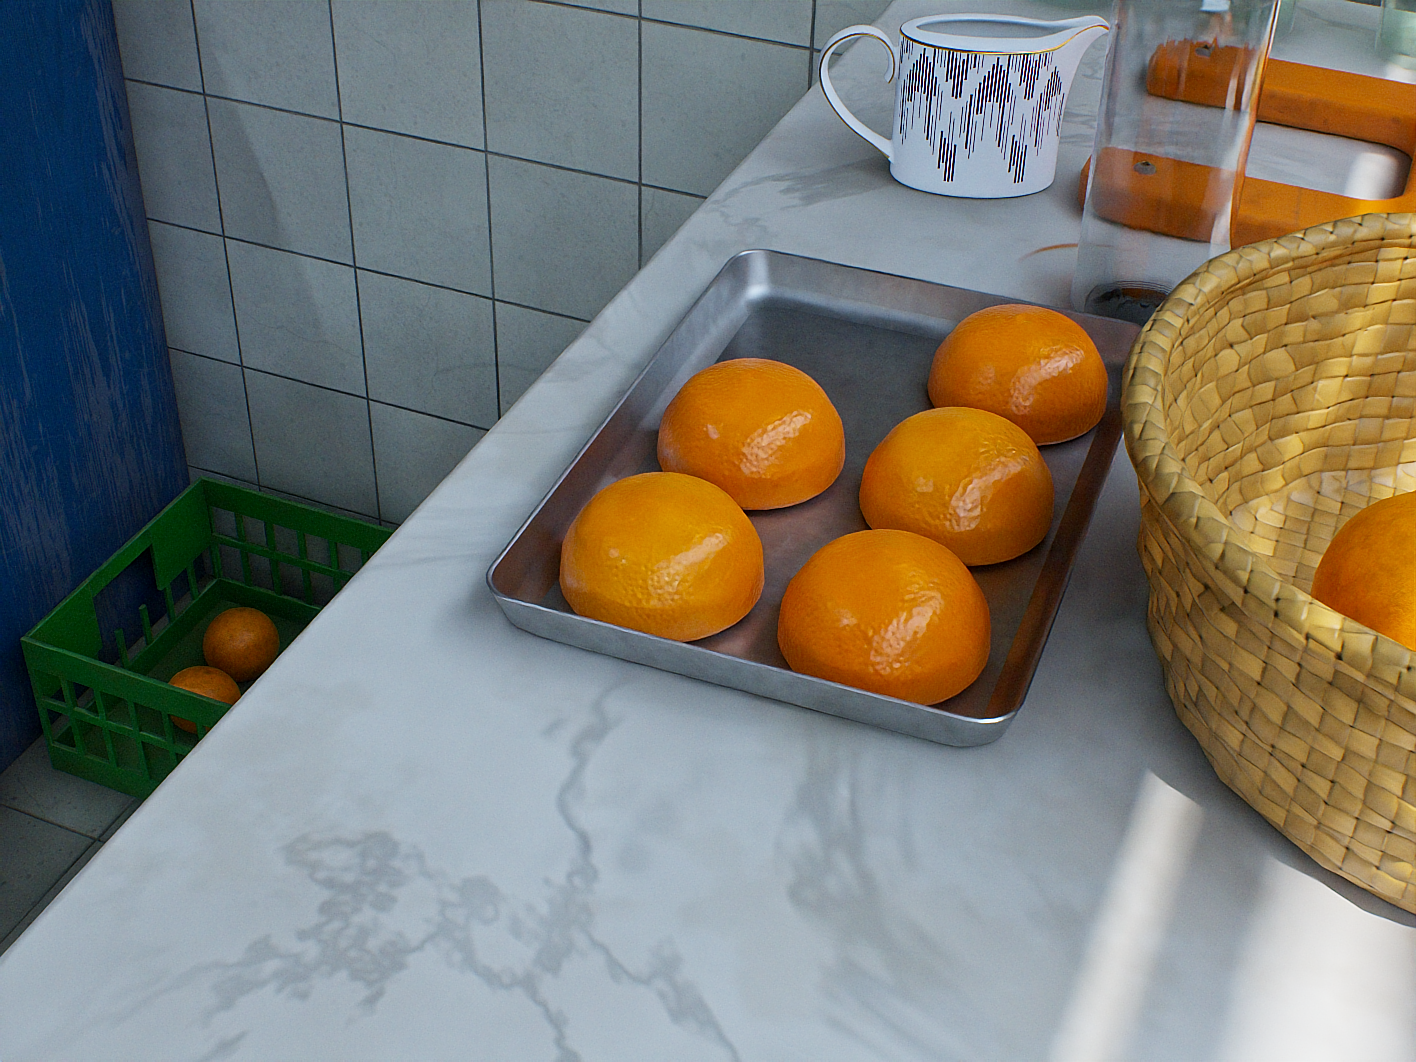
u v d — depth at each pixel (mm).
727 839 599
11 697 1902
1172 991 553
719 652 637
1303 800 567
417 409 1916
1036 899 581
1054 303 871
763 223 927
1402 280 716
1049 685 660
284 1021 538
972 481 698
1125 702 654
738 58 1561
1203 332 669
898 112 943
